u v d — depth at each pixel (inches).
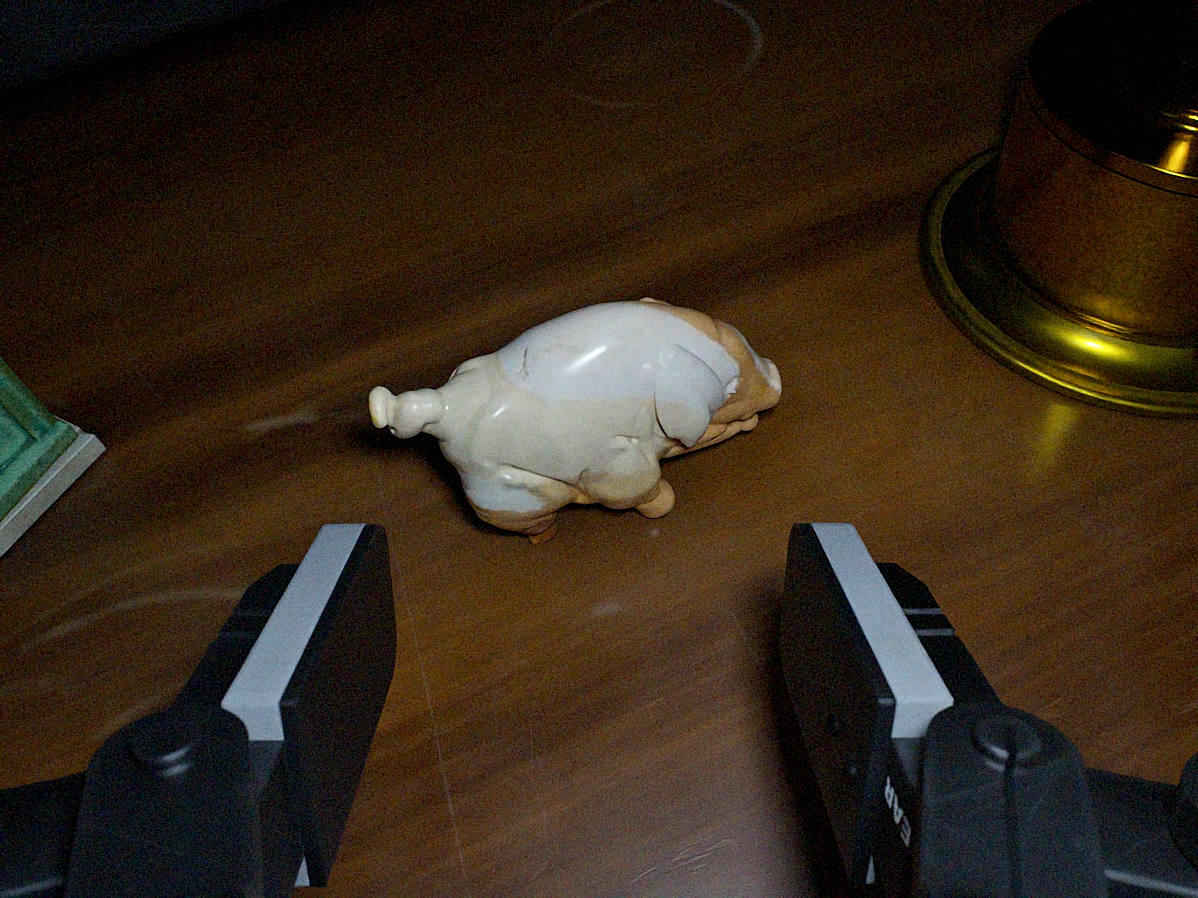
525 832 5.91
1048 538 6.80
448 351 8.64
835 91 10.58
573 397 5.95
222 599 7.23
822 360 8.09
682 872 5.66
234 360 8.87
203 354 8.97
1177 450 7.15
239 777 2.70
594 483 6.61
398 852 5.91
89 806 2.58
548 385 5.92
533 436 6.05
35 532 7.83
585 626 6.76
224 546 7.54
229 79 12.21
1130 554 6.65
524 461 6.16
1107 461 7.15
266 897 2.97
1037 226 7.48
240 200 10.48
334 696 3.55
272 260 9.75
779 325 8.40
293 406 8.42
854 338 8.21
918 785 2.89
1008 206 7.82
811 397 7.85
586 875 5.71
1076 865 2.40
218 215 10.35
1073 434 7.34
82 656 7.04
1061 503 6.97
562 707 6.40
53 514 7.93
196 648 6.98
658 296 8.80
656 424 6.42
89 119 11.99
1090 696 6.05
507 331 8.72
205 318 9.29
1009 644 6.34
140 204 10.66
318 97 11.68
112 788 2.65
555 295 8.96
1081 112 6.82
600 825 5.89
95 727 6.66
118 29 7.56
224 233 10.13
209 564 7.44
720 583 6.86
